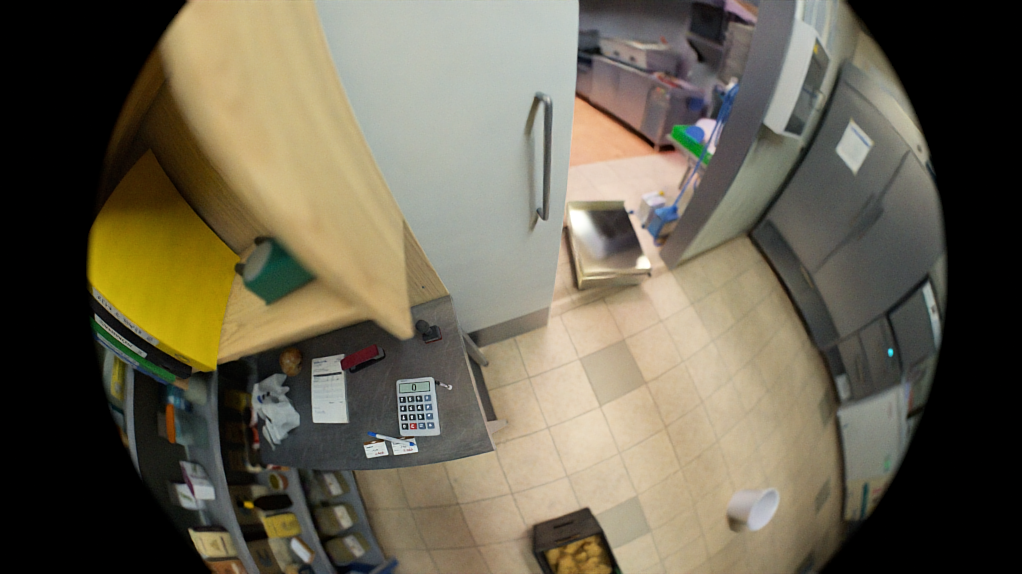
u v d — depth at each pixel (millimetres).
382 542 696
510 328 1256
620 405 1154
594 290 1542
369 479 941
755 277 1482
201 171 142
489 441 485
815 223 888
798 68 247
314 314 215
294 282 219
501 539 775
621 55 2112
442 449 474
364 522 685
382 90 274
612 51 2196
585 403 1182
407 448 471
